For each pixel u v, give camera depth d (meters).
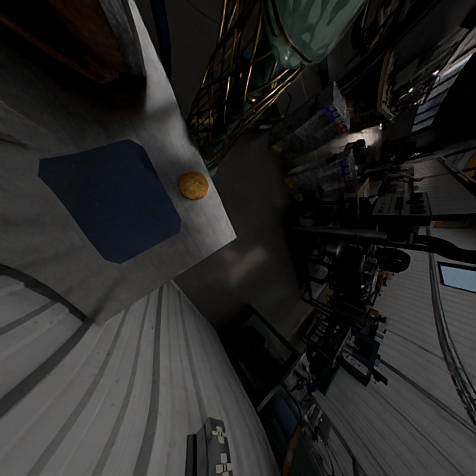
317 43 0.209
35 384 0.137
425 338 2.800
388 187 2.740
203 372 0.544
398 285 4.140
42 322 0.164
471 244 4.297
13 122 0.151
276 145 1.437
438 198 2.076
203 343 0.823
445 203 1.876
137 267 0.266
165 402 0.250
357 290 1.495
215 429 0.271
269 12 0.181
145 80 0.213
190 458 0.242
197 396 0.381
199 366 0.558
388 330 3.213
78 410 0.157
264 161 1.527
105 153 0.202
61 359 0.156
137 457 0.184
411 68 1.927
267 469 0.470
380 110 1.850
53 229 0.177
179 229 0.303
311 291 2.174
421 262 4.393
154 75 0.220
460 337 2.697
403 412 2.213
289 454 0.503
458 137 5.716
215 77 1.044
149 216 0.264
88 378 0.177
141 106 0.221
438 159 3.871
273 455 0.548
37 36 0.157
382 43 1.462
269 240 1.755
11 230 0.157
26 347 0.151
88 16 0.134
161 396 0.252
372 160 5.249
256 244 1.633
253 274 1.677
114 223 0.230
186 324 0.750
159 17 0.419
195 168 0.307
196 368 0.494
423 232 5.536
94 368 0.190
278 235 1.846
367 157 4.610
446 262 4.019
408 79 1.967
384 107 1.915
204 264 1.283
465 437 2.056
